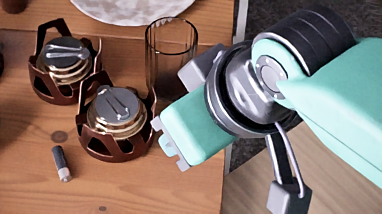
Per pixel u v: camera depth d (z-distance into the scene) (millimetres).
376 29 2089
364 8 2142
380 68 403
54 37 1006
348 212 904
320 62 421
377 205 912
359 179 936
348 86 395
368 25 2098
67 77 906
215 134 523
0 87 947
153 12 1025
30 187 855
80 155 887
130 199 852
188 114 519
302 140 971
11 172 866
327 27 429
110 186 862
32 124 912
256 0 2136
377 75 399
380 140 373
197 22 1036
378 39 427
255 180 928
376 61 408
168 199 855
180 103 520
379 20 2110
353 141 393
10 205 838
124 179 869
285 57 420
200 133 519
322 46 423
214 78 501
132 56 990
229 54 514
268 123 489
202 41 1013
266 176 933
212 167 886
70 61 905
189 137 517
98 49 951
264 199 911
